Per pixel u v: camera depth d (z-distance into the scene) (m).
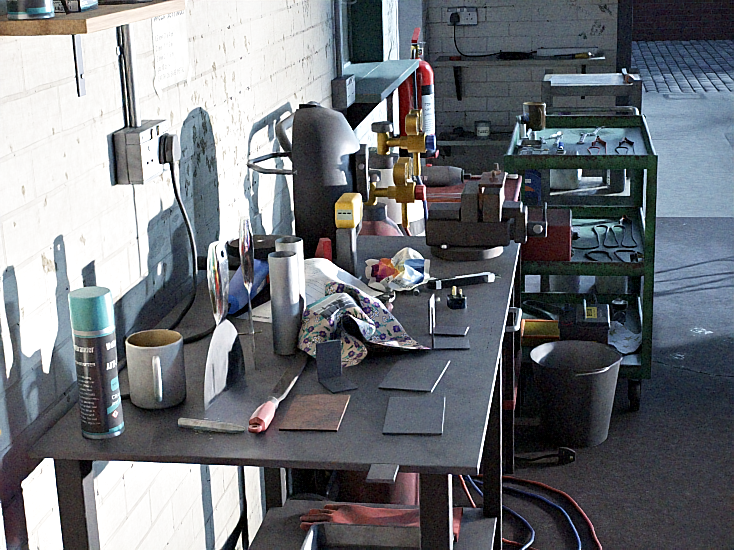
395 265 2.361
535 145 4.127
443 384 1.856
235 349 1.882
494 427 2.747
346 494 3.171
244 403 1.809
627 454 3.756
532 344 4.318
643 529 3.298
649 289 3.913
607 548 3.206
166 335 1.842
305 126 2.472
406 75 4.566
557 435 3.816
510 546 3.233
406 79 5.011
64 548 1.742
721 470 3.628
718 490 3.504
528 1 6.228
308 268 2.223
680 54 14.051
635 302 4.739
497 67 6.342
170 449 1.659
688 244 6.075
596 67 6.262
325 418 1.737
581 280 5.188
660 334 4.804
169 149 2.131
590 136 4.385
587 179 5.092
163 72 2.288
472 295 2.286
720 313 5.028
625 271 3.914
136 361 1.779
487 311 2.191
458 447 1.635
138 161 2.052
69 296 1.659
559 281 4.999
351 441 1.665
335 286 2.070
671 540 3.236
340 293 2.029
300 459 1.615
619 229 4.480
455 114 6.442
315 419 1.734
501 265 2.475
